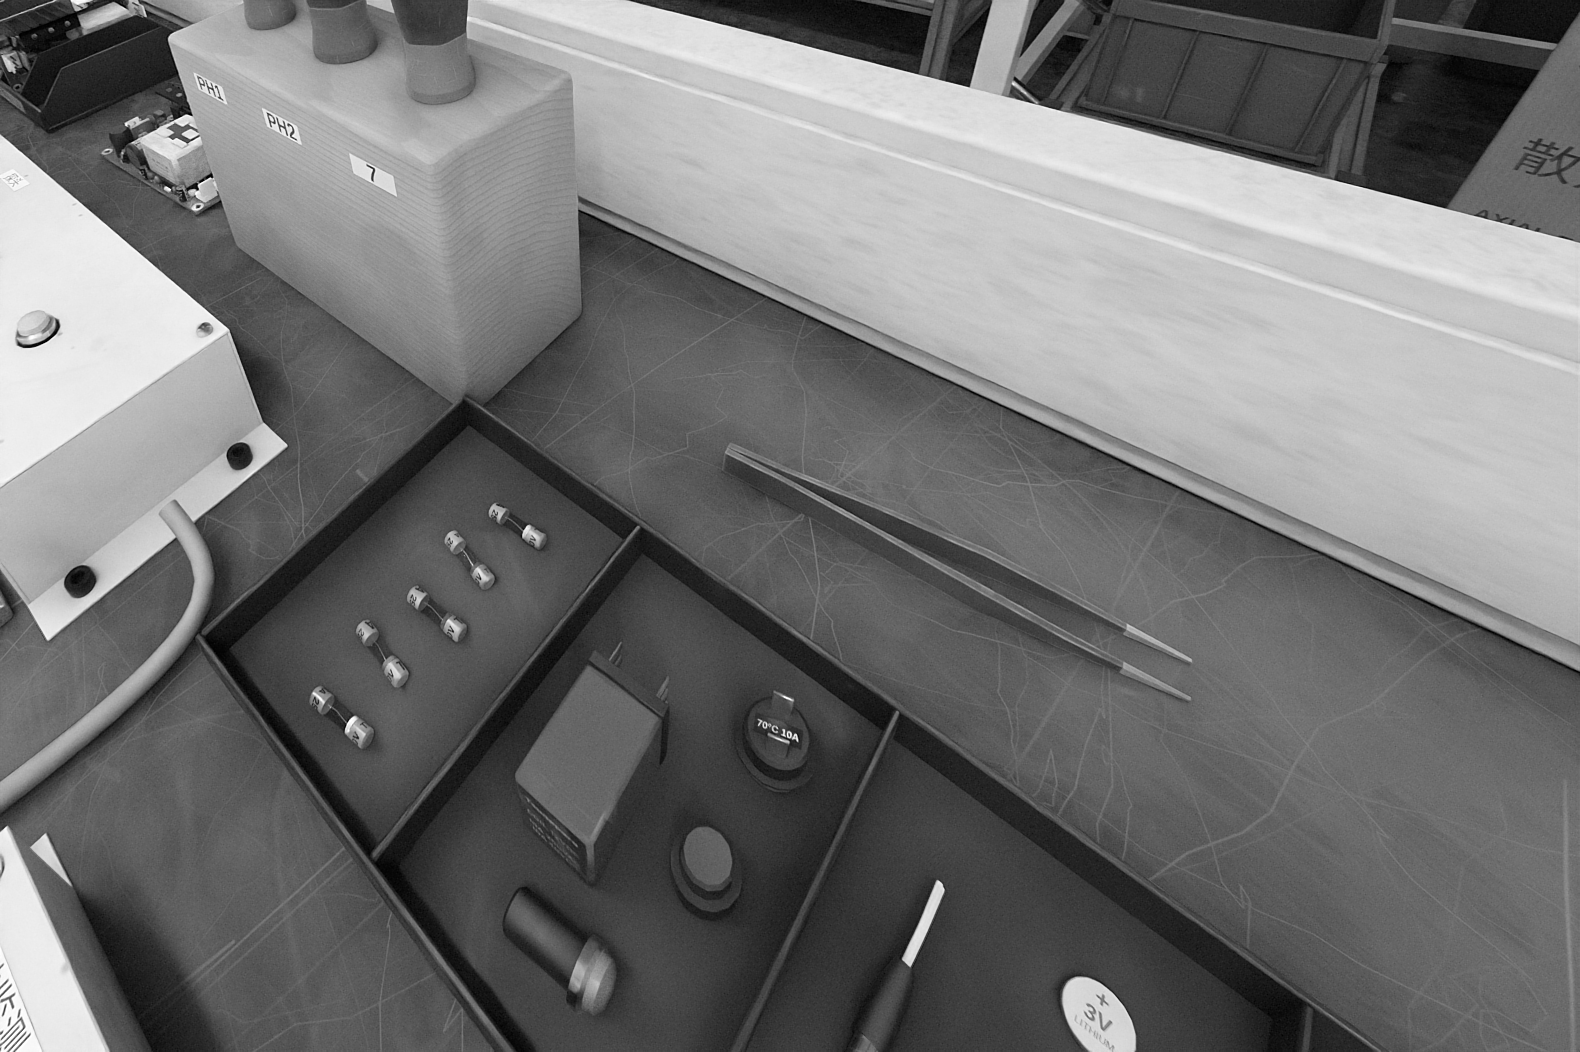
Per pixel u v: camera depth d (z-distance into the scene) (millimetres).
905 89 275
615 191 368
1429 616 221
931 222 268
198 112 355
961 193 257
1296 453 224
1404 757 197
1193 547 242
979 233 259
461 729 220
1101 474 263
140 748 226
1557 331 180
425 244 267
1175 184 223
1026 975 172
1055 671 219
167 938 193
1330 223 205
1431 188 1414
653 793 205
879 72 286
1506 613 208
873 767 193
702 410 298
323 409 316
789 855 192
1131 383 247
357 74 294
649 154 343
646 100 330
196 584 252
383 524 272
